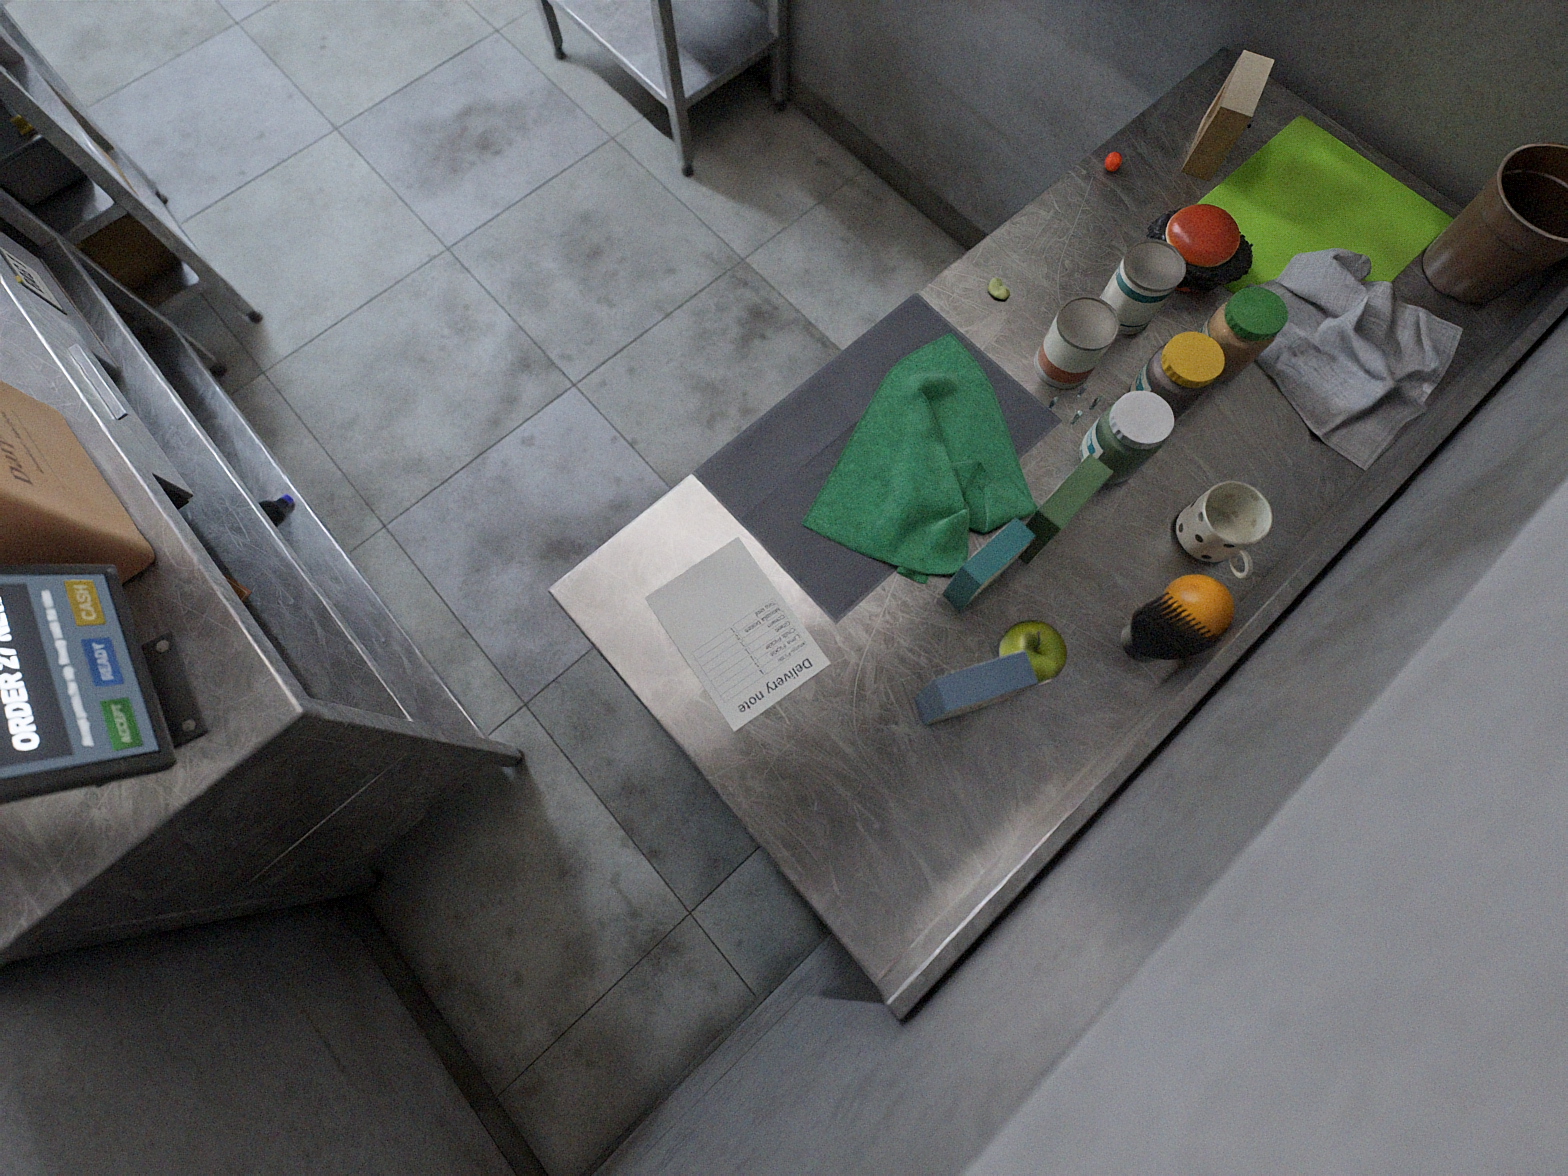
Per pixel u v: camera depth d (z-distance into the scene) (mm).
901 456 1068
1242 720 746
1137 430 957
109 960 1052
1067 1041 513
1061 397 1104
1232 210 1199
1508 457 768
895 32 1877
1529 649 470
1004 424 1088
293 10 2531
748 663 985
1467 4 1060
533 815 1741
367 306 2169
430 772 1423
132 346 1530
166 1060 1015
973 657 989
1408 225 1187
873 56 1987
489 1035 1606
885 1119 635
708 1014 1614
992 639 996
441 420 2055
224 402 1851
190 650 950
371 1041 1378
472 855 1715
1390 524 890
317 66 2453
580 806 1746
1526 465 714
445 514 1971
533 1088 1575
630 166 2316
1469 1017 299
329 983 1395
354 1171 1141
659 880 1696
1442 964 329
